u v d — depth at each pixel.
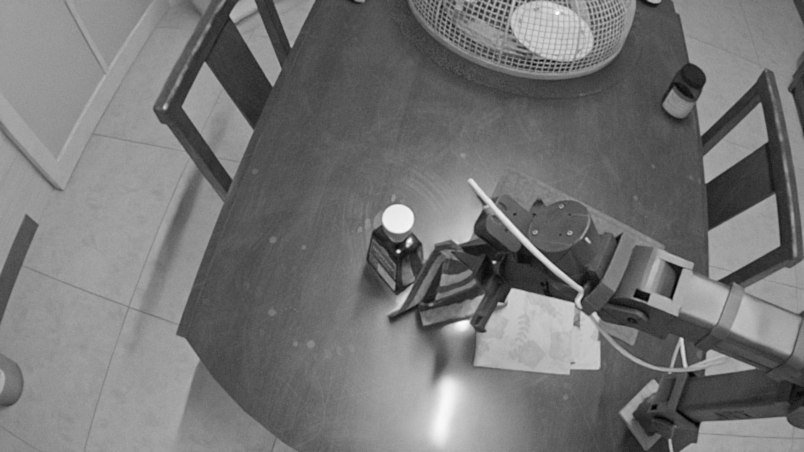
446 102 0.994
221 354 0.794
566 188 0.913
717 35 2.157
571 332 0.797
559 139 0.958
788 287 1.588
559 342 0.791
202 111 1.938
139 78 2.028
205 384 1.505
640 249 0.466
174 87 0.823
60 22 1.541
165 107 0.807
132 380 1.503
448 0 1.025
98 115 1.917
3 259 1.567
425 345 0.800
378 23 1.089
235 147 1.863
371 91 1.007
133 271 1.661
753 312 0.392
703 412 0.545
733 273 0.860
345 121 0.977
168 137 1.890
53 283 1.640
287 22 2.133
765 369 0.390
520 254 0.548
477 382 0.773
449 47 1.000
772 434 1.354
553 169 0.930
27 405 1.445
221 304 0.830
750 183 0.872
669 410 0.590
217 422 1.455
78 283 1.641
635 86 1.019
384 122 0.975
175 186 1.799
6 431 1.396
